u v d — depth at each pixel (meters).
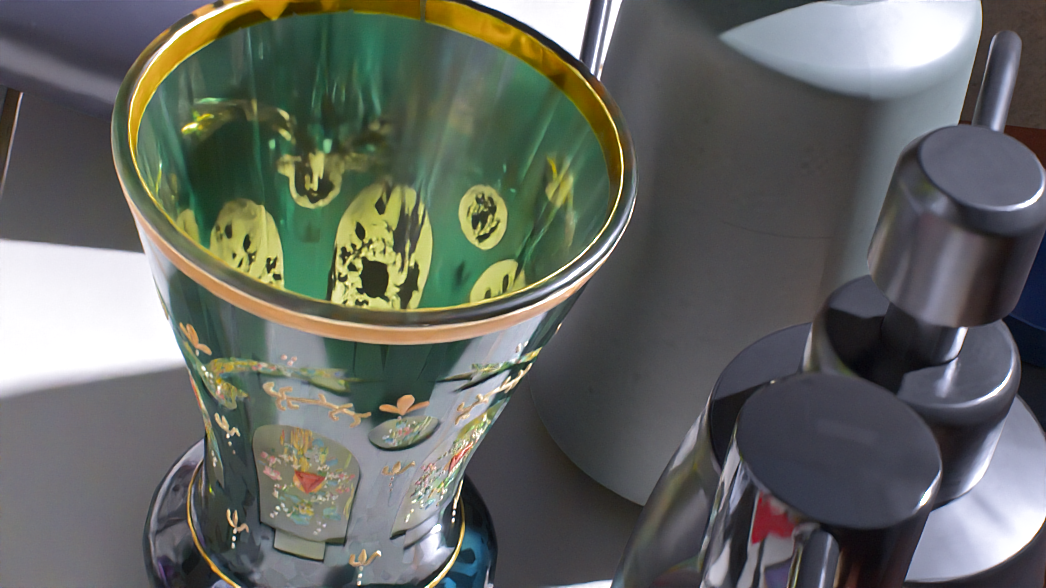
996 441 0.379
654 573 0.400
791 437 0.249
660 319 0.494
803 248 0.476
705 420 0.390
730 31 0.456
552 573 0.523
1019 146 0.357
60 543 0.510
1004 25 1.850
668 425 0.509
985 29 1.852
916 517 0.245
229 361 0.424
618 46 0.482
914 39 0.460
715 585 0.256
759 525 0.246
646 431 0.512
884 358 0.371
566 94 0.454
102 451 0.530
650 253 0.487
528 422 0.554
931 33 0.462
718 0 0.459
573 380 0.520
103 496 0.521
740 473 0.247
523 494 0.538
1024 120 1.912
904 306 0.359
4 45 0.549
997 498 0.384
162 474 0.527
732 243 0.477
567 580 0.523
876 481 0.247
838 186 0.467
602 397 0.515
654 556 0.400
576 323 0.514
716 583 0.256
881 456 0.249
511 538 0.529
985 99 0.371
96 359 0.548
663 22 0.463
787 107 0.455
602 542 0.532
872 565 0.247
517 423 0.553
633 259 0.491
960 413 0.366
